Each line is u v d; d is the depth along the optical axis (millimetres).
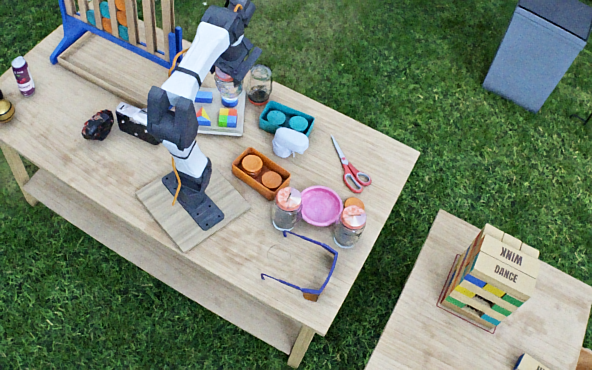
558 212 2341
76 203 1890
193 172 1289
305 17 2891
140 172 1484
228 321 1880
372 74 2695
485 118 2624
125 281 1912
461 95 2695
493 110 2665
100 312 1829
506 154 2503
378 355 1447
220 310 1736
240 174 1487
